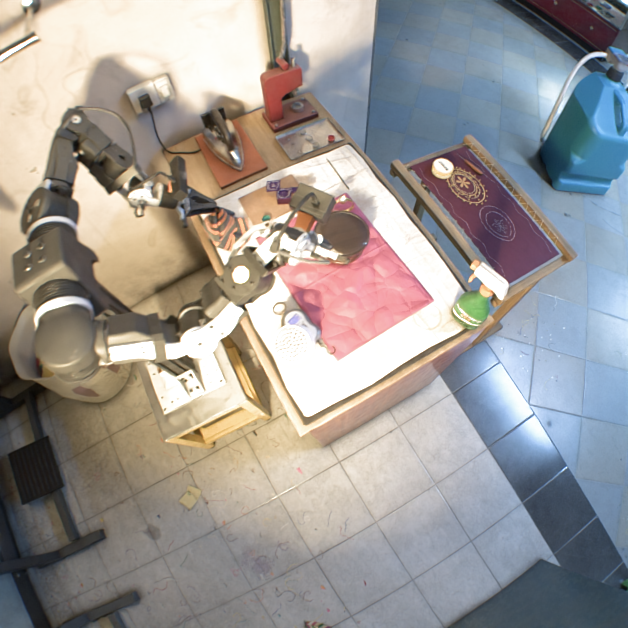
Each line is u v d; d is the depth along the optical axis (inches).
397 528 59.98
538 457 65.00
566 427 67.10
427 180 49.63
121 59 32.17
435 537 59.68
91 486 58.41
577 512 61.64
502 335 72.75
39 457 54.55
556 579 49.35
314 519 59.83
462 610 55.35
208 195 42.78
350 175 43.86
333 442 64.41
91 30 27.37
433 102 95.35
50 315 19.66
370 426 65.67
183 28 33.23
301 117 46.84
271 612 53.88
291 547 57.98
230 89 44.02
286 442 63.94
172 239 62.38
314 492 61.37
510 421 67.09
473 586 56.87
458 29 112.37
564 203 85.72
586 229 83.47
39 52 25.66
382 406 55.04
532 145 92.15
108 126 38.18
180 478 60.52
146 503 58.48
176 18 31.73
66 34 26.03
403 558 58.27
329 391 35.13
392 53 103.36
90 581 52.37
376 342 36.97
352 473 62.80
